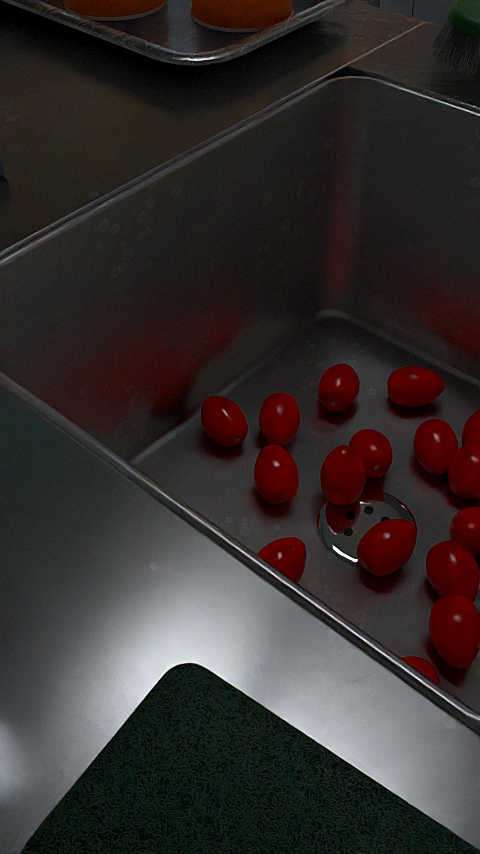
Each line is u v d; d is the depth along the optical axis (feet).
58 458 0.996
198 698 0.674
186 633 0.832
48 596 0.863
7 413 1.050
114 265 1.482
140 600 0.859
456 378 2.019
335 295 2.150
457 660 1.439
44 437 1.020
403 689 0.789
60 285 1.401
